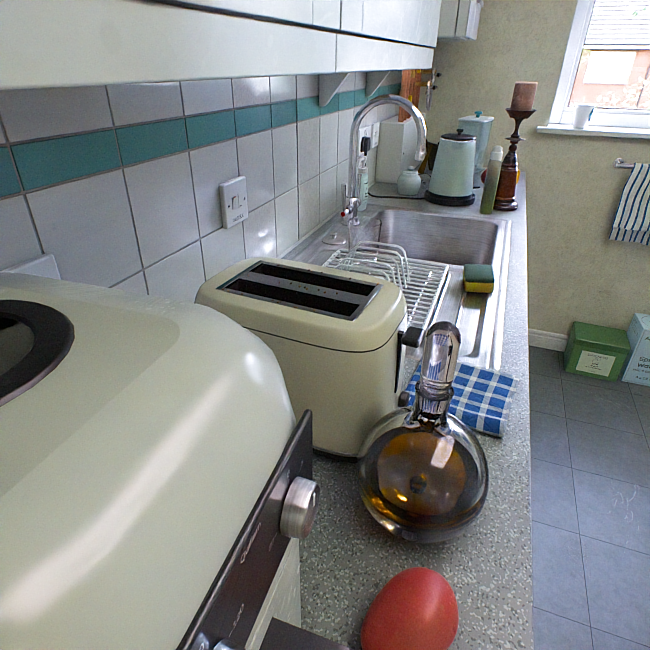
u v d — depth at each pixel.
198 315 0.264
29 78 0.176
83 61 0.196
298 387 0.531
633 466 1.766
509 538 0.483
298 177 1.175
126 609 0.145
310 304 0.559
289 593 0.300
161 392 0.202
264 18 0.330
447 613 0.362
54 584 0.135
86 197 0.579
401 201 1.639
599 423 1.975
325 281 0.599
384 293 0.556
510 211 1.548
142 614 0.148
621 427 1.955
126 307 0.265
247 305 0.524
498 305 0.938
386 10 0.572
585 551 1.455
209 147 0.798
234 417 0.213
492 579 0.444
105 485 0.160
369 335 0.484
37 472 0.159
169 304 0.276
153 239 0.709
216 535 0.186
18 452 0.166
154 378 0.208
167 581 0.158
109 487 0.160
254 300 0.535
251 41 0.312
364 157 1.442
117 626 0.141
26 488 0.153
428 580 0.376
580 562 1.423
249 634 0.227
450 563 0.458
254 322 0.519
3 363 0.214
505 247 1.233
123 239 0.651
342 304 0.539
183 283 0.803
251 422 0.219
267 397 0.236
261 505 0.215
